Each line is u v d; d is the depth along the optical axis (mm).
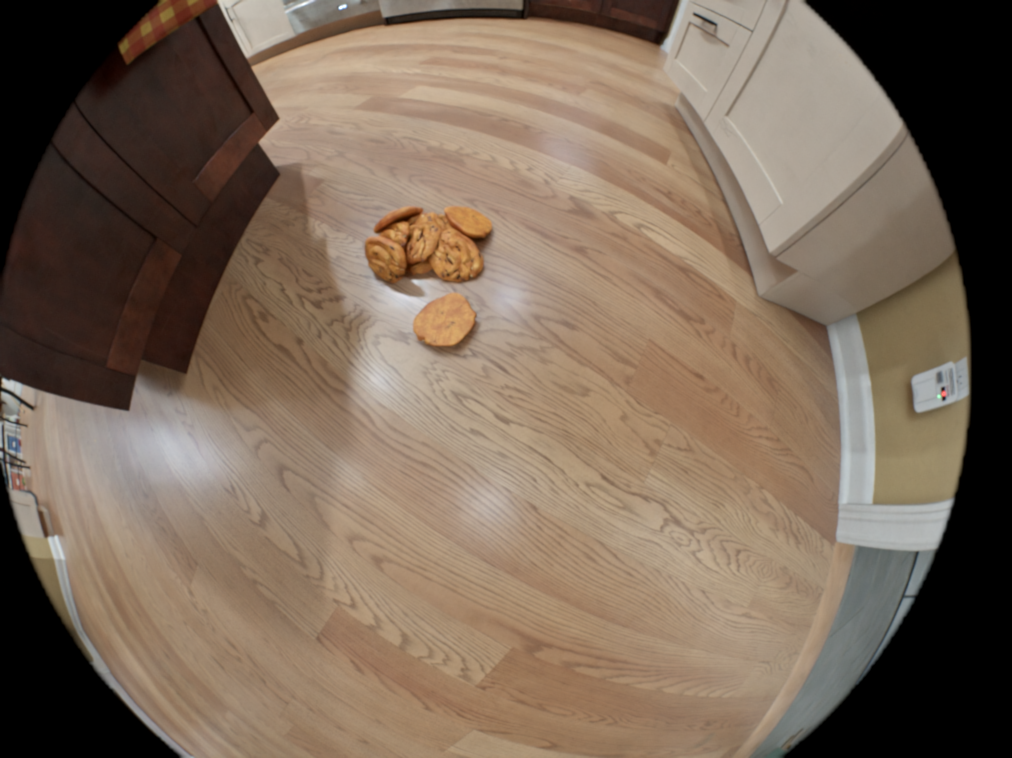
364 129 544
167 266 296
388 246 357
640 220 444
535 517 328
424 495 337
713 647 247
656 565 301
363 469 346
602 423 356
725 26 189
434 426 359
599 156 494
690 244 432
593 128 528
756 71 194
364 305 406
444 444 353
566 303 400
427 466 347
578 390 368
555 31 838
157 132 175
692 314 394
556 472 342
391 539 322
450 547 320
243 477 340
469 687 259
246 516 324
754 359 373
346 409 366
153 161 194
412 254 388
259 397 372
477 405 365
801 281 314
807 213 207
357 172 492
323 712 227
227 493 332
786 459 325
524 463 346
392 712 239
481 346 385
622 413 358
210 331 407
